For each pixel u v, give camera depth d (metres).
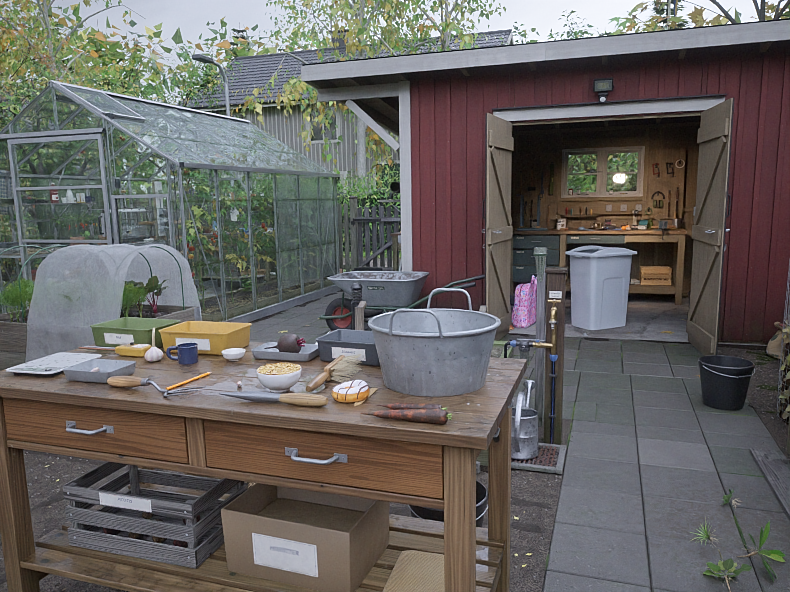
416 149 6.112
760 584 2.143
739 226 5.343
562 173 8.228
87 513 1.908
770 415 3.750
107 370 1.864
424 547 1.908
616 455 3.212
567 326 6.359
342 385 1.572
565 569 2.238
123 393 1.647
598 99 5.535
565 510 2.657
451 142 6.008
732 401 3.819
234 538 1.776
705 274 4.990
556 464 3.096
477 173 5.977
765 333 5.397
